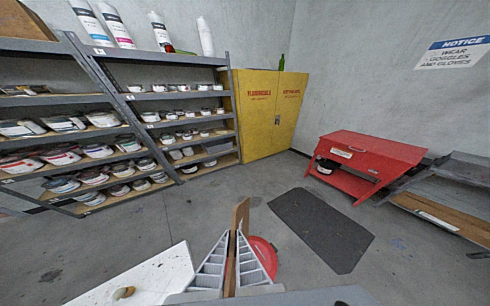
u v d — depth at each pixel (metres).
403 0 0.956
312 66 1.637
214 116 1.421
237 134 1.752
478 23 0.797
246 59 1.562
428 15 0.908
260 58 1.643
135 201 1.523
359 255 1.040
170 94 1.090
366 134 1.512
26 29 0.648
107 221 1.302
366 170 1.175
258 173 1.996
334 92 1.575
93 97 0.874
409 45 1.022
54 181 1.110
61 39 0.690
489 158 0.900
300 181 1.833
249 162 2.275
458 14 0.831
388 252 1.062
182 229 1.230
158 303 0.337
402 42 1.041
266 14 1.394
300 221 1.296
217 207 1.449
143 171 1.412
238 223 0.182
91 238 1.159
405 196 1.260
